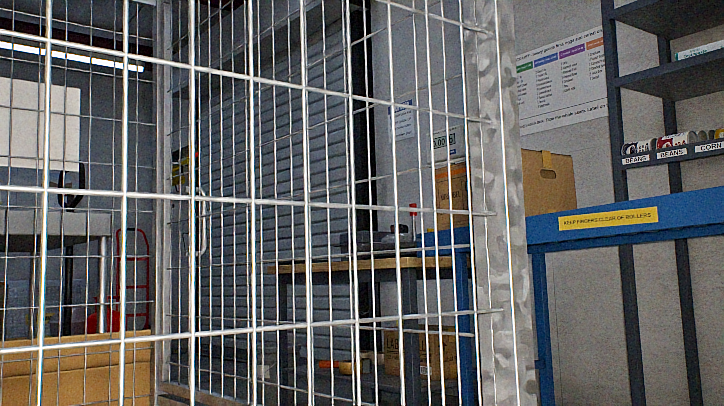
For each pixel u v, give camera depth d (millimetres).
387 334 2841
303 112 557
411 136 3996
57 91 1389
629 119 2881
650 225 1736
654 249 2764
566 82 3139
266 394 3341
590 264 2995
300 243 4827
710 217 1618
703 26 2604
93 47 454
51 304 6385
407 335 2454
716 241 2572
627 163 2373
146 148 7196
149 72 6990
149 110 7266
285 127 5076
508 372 673
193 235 483
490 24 715
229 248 5725
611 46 2474
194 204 486
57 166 1372
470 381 2227
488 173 706
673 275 2697
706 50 2213
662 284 2731
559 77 3171
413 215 2410
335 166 4523
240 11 5093
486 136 711
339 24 4566
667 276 2716
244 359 5406
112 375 1409
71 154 1392
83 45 451
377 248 2705
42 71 6638
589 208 1880
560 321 3106
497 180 696
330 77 4622
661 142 2288
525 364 674
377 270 2627
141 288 6992
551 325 3144
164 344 1423
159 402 1413
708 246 2595
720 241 2561
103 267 1704
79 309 5645
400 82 4106
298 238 4861
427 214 3855
